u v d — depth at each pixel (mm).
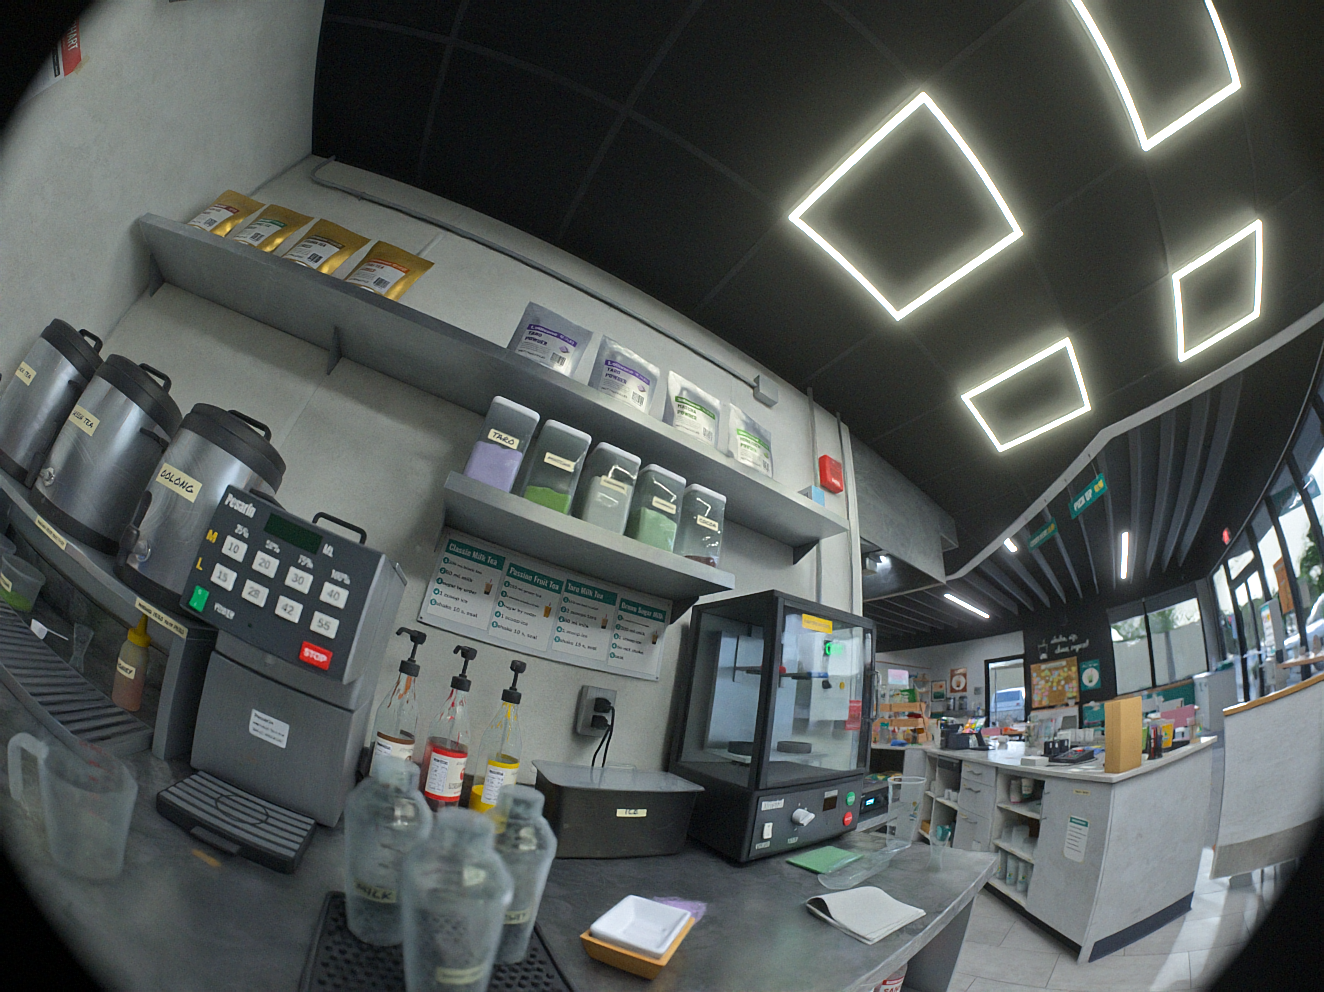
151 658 341
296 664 307
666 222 1177
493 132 907
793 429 1633
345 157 907
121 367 281
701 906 391
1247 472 1247
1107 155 437
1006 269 962
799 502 1088
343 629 348
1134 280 701
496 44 641
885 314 1309
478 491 651
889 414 1780
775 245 1181
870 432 1928
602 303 1314
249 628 284
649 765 852
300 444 686
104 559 247
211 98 298
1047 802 930
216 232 510
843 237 1090
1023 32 297
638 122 875
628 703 889
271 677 354
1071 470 1711
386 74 662
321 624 333
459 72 708
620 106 830
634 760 840
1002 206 769
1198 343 670
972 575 5285
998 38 354
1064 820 771
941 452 1930
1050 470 1789
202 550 273
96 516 247
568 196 1121
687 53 669
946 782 2115
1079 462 1629
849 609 1401
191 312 555
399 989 120
